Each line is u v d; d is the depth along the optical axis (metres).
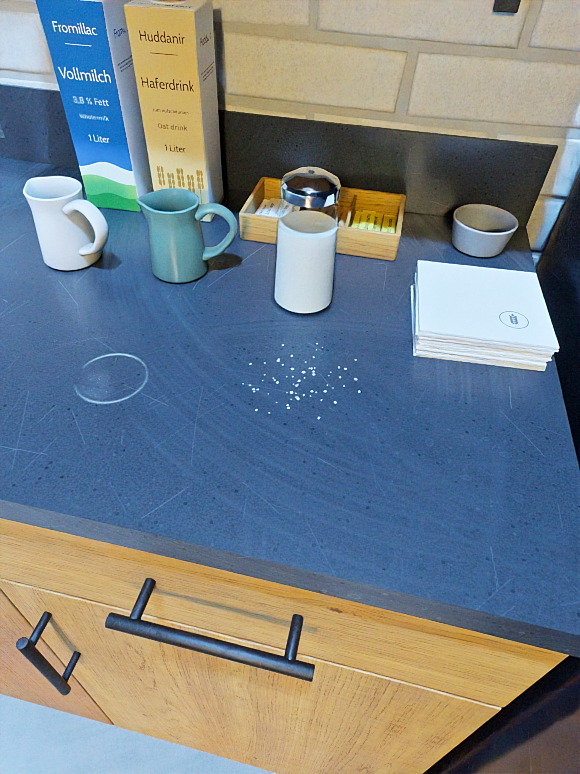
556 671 0.418
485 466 0.394
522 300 0.497
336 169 0.672
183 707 0.740
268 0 0.573
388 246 0.588
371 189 0.680
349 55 0.590
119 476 0.378
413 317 0.523
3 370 0.453
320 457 0.396
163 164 0.611
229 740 0.827
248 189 0.718
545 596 0.325
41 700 0.958
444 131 0.622
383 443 0.407
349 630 0.414
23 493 0.366
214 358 0.473
